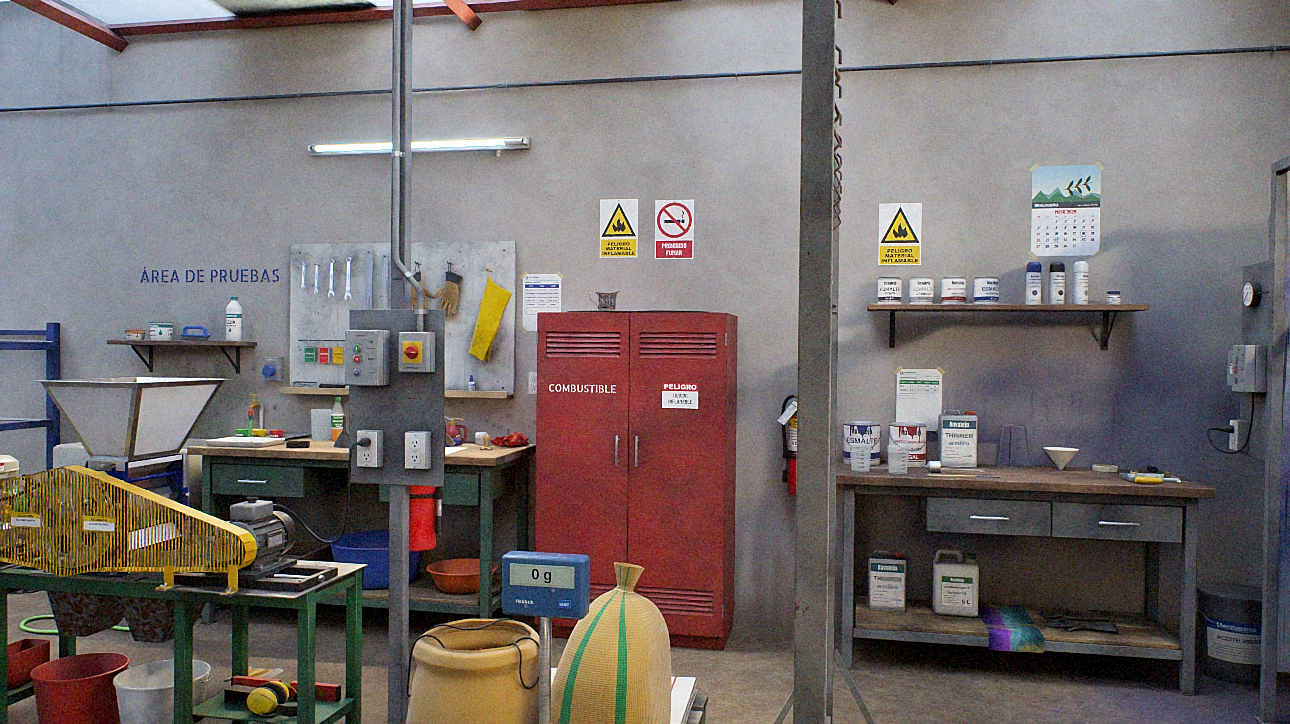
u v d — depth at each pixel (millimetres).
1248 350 3556
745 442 4703
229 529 2827
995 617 4178
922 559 4539
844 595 4066
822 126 1145
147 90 5359
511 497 4954
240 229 5252
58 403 3004
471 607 4349
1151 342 4323
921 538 4539
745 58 4677
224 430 5290
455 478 4354
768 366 4675
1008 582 4462
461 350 4967
